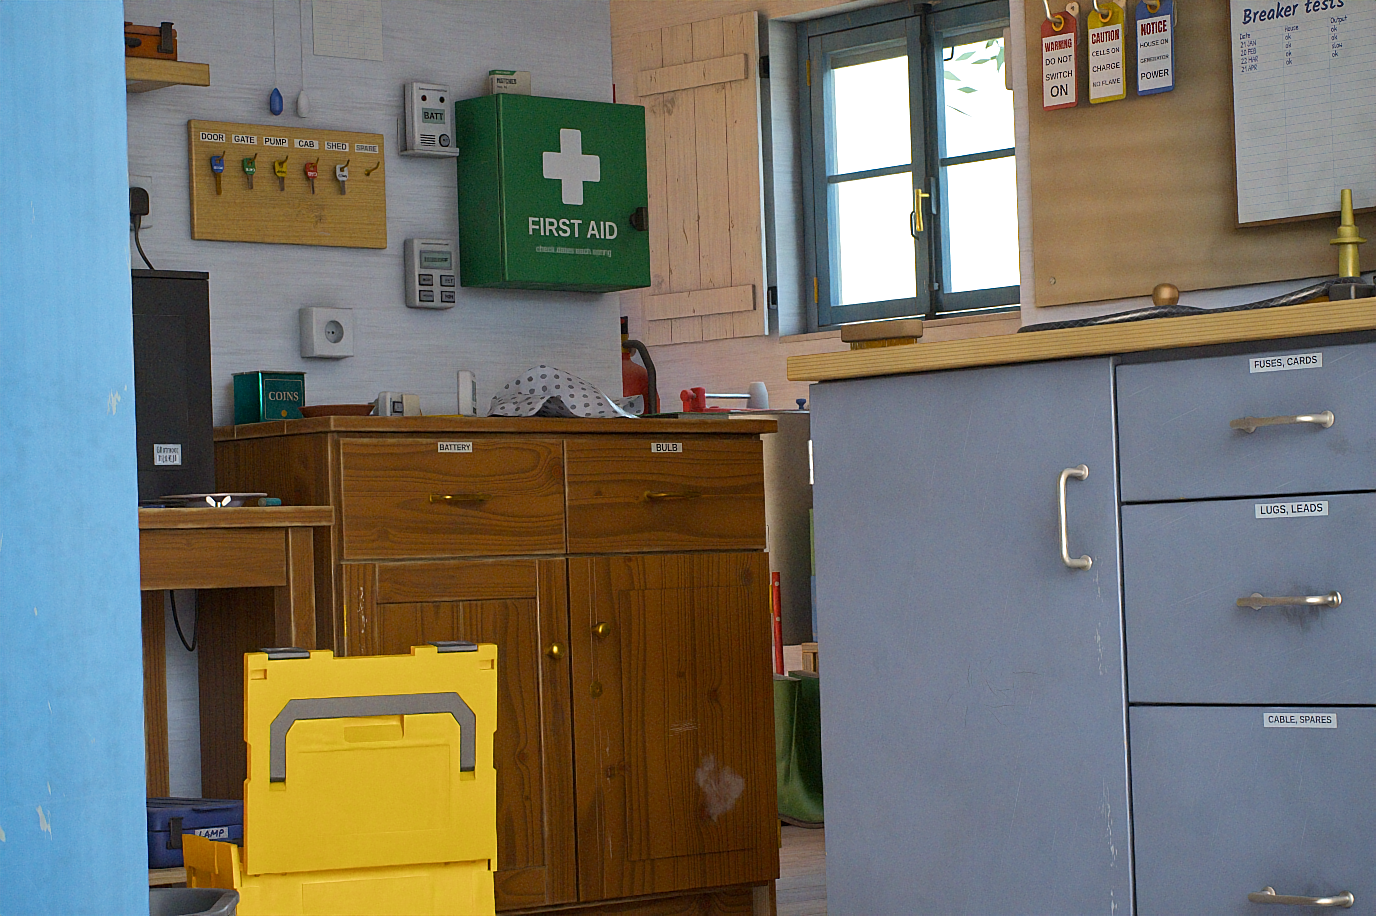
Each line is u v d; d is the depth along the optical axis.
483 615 5.607
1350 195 3.840
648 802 5.815
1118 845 3.613
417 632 5.514
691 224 9.677
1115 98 4.120
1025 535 3.708
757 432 6.017
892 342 3.934
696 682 5.902
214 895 2.685
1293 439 3.444
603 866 5.745
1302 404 3.435
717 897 5.995
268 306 5.828
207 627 5.675
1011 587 3.723
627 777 5.786
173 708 5.662
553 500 5.711
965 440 3.772
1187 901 3.546
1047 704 3.685
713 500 5.954
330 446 5.431
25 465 0.952
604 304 6.336
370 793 4.282
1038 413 3.693
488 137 6.049
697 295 9.641
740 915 6.029
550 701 5.685
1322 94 3.897
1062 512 3.619
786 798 8.373
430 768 4.309
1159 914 3.573
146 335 5.415
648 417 5.987
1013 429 3.720
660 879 5.829
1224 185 4.039
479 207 6.068
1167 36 4.063
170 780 5.651
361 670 4.264
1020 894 3.715
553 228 6.091
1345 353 3.396
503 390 5.924
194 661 5.694
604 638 5.770
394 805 4.295
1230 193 4.033
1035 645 3.697
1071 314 4.231
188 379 5.466
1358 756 3.386
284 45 5.876
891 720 3.857
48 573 0.957
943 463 3.797
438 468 5.551
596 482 5.776
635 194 6.227
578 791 5.716
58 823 0.955
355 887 4.312
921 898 3.823
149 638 5.567
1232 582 3.501
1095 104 4.186
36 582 0.953
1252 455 3.482
